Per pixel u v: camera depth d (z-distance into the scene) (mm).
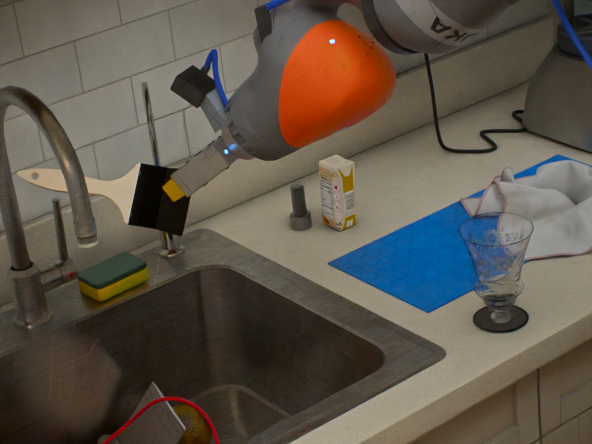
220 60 2148
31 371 1938
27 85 1960
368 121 2352
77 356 1978
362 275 1997
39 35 1949
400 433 1696
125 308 2007
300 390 2013
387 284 1968
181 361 2089
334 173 2080
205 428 1939
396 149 2362
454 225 2101
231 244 2113
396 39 1586
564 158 2264
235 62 2166
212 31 2123
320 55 1646
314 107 1661
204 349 2108
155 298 2034
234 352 2112
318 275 2014
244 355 2103
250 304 2048
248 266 2052
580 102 2254
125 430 2013
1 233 2000
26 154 1991
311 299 1952
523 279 1948
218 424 2055
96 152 2061
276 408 2073
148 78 2078
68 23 1971
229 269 2060
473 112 2465
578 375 1963
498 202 2097
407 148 2361
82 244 1741
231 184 2214
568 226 2039
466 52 2445
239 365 2118
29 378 1939
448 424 1823
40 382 1951
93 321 1980
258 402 2094
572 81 2266
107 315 1992
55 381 1966
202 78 1786
